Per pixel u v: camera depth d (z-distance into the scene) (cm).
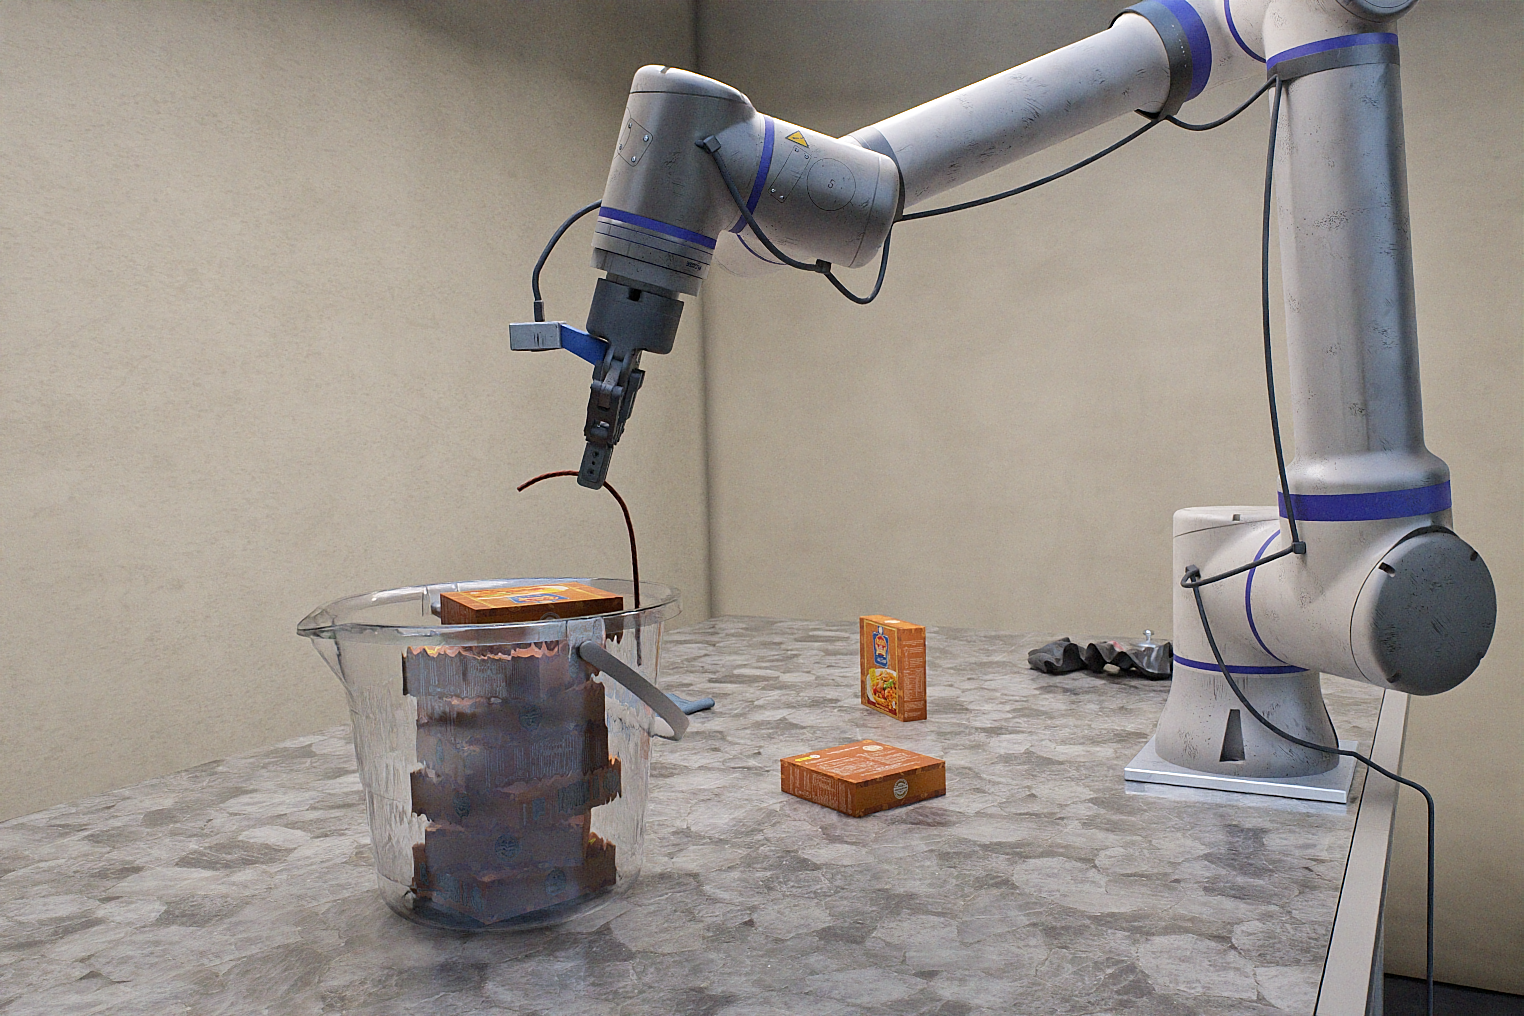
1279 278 258.7
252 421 202.2
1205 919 103.8
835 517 309.2
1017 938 100.9
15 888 117.5
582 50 277.2
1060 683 197.1
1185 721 144.5
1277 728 137.6
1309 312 123.6
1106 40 129.0
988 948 99.1
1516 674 243.7
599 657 99.6
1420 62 244.4
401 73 229.9
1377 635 119.2
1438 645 121.4
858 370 303.7
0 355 167.1
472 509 247.6
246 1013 90.9
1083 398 279.0
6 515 168.0
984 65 284.4
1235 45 130.0
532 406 263.3
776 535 317.1
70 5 175.1
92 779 179.0
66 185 174.8
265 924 107.4
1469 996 249.6
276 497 206.4
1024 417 285.5
